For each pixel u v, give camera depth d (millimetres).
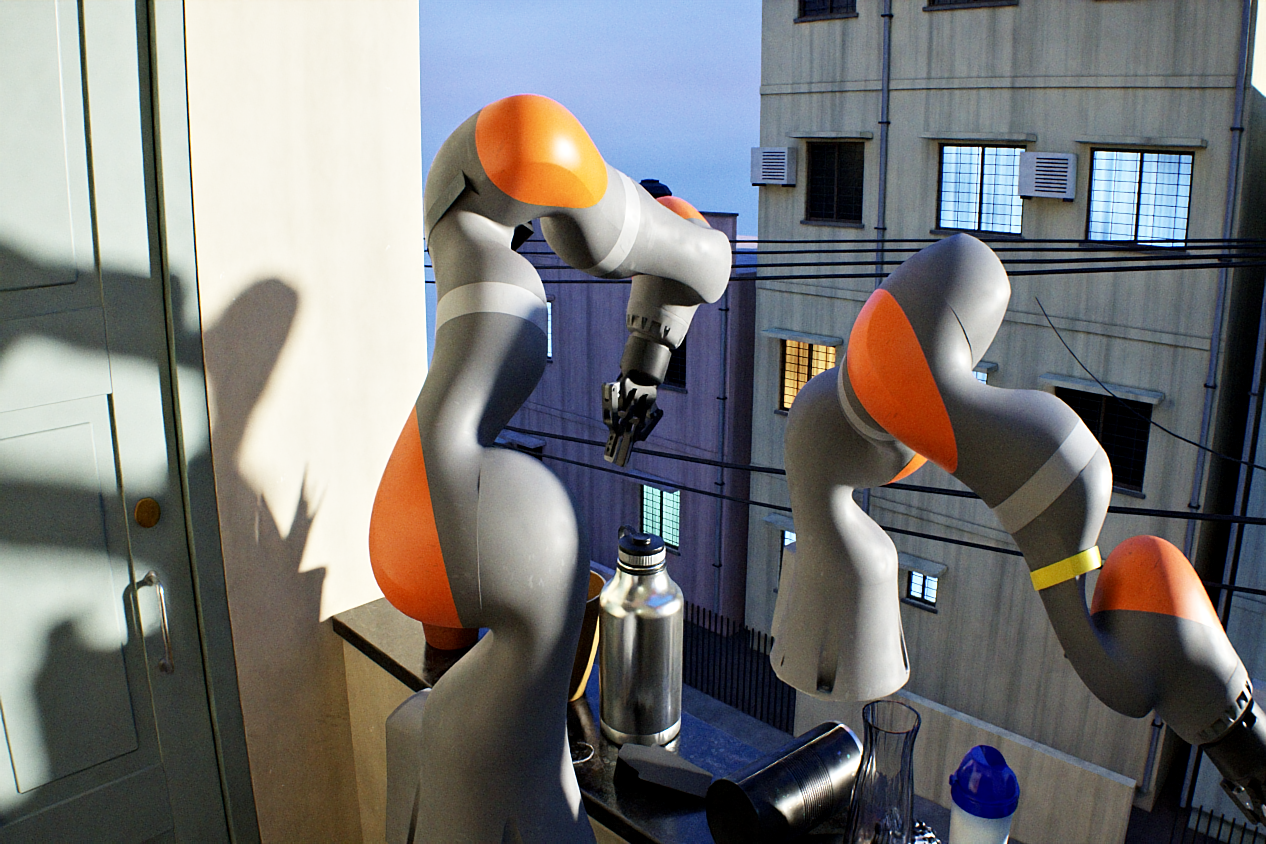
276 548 1585
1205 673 887
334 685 1714
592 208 1175
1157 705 922
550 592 940
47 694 1343
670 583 1300
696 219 1412
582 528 977
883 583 1417
